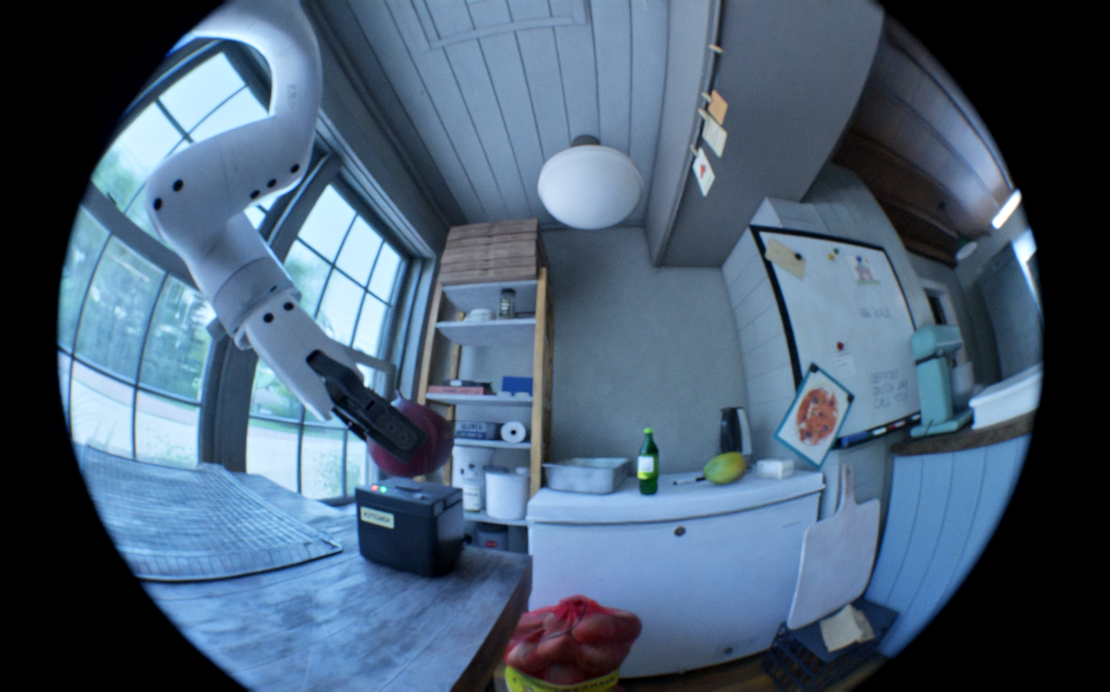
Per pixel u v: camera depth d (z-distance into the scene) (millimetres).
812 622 288
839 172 983
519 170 1325
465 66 730
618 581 609
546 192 974
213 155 68
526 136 1113
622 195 919
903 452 417
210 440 384
